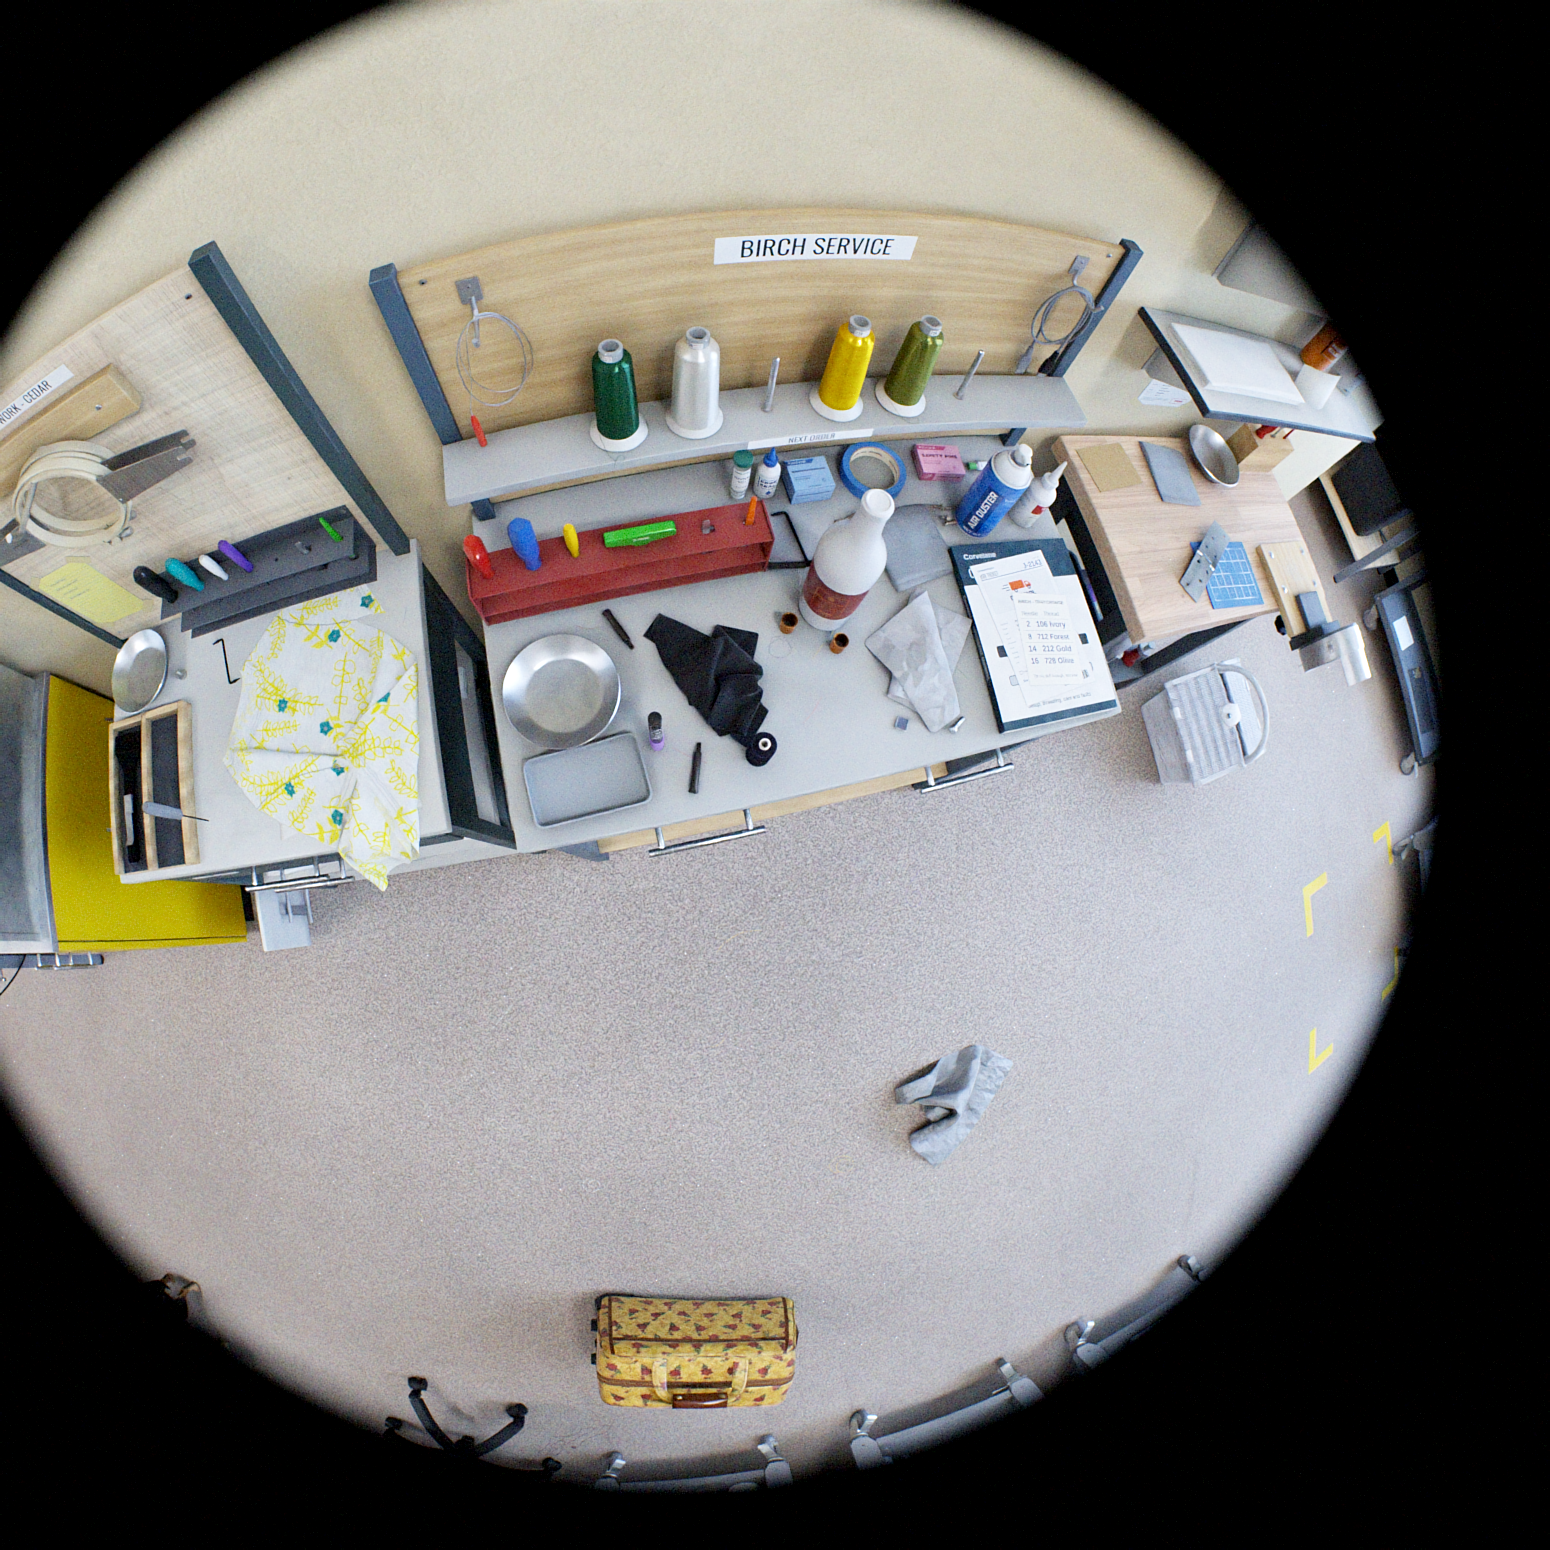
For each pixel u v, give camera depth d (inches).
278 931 55.39
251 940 65.48
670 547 33.24
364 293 21.48
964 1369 51.51
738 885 67.69
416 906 66.92
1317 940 63.87
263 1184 58.05
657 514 37.81
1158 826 68.60
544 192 19.20
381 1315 54.13
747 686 34.13
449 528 40.80
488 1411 50.37
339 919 66.39
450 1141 60.92
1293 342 27.77
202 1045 62.08
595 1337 54.69
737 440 30.04
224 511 29.43
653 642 35.99
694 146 18.19
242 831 35.11
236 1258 54.54
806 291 25.03
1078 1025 63.40
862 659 35.89
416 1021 64.06
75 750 40.80
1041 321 26.43
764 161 19.19
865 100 16.17
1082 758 70.59
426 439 31.91
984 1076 62.12
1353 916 64.25
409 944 65.97
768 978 65.51
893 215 20.83
